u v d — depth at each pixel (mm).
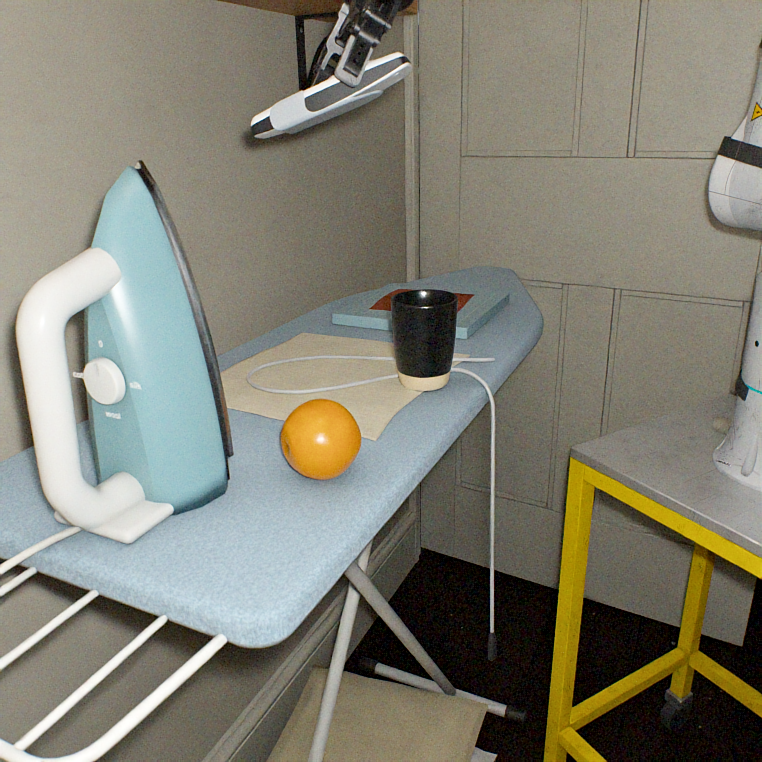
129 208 519
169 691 418
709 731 1387
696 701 1459
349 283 1409
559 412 1645
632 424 1572
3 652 775
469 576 1884
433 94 1555
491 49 1469
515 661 1586
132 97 837
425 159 1615
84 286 485
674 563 1614
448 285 1298
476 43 1481
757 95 813
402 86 1508
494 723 1424
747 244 1326
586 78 1381
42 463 492
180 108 913
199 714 1135
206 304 1015
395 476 618
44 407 477
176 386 543
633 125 1367
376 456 655
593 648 1616
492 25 1452
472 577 1880
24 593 791
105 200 510
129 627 957
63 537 533
